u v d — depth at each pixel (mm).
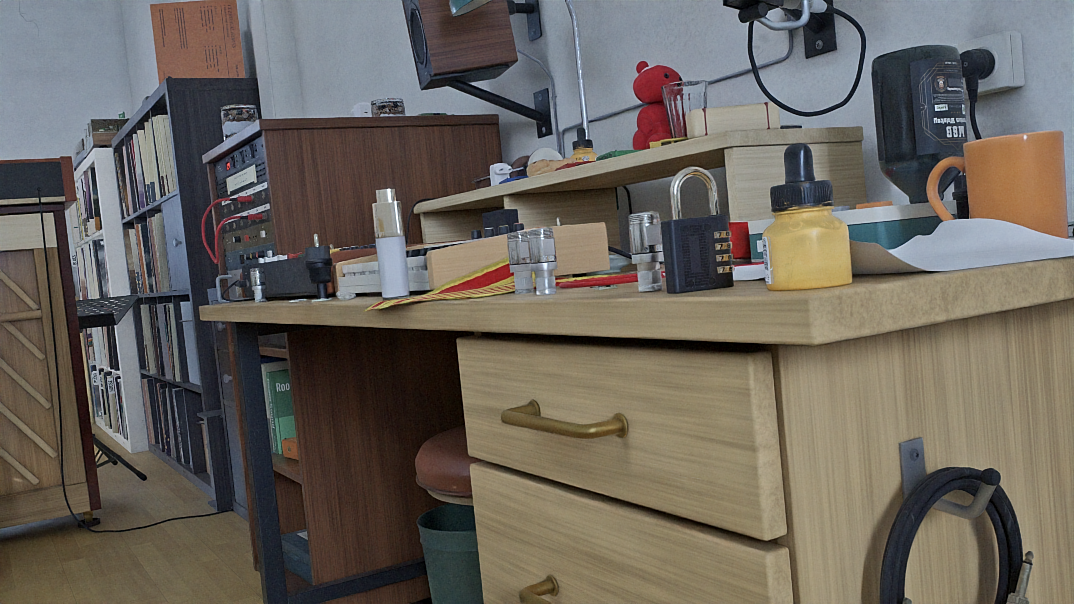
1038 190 838
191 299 3584
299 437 2042
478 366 936
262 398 1916
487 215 1620
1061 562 760
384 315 1081
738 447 628
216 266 3619
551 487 847
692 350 660
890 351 668
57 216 3335
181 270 3696
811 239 578
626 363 725
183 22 3726
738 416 625
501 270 1187
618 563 764
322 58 3338
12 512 3265
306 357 2051
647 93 1578
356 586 2012
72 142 6489
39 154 6392
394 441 2145
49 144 6421
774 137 1287
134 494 3876
